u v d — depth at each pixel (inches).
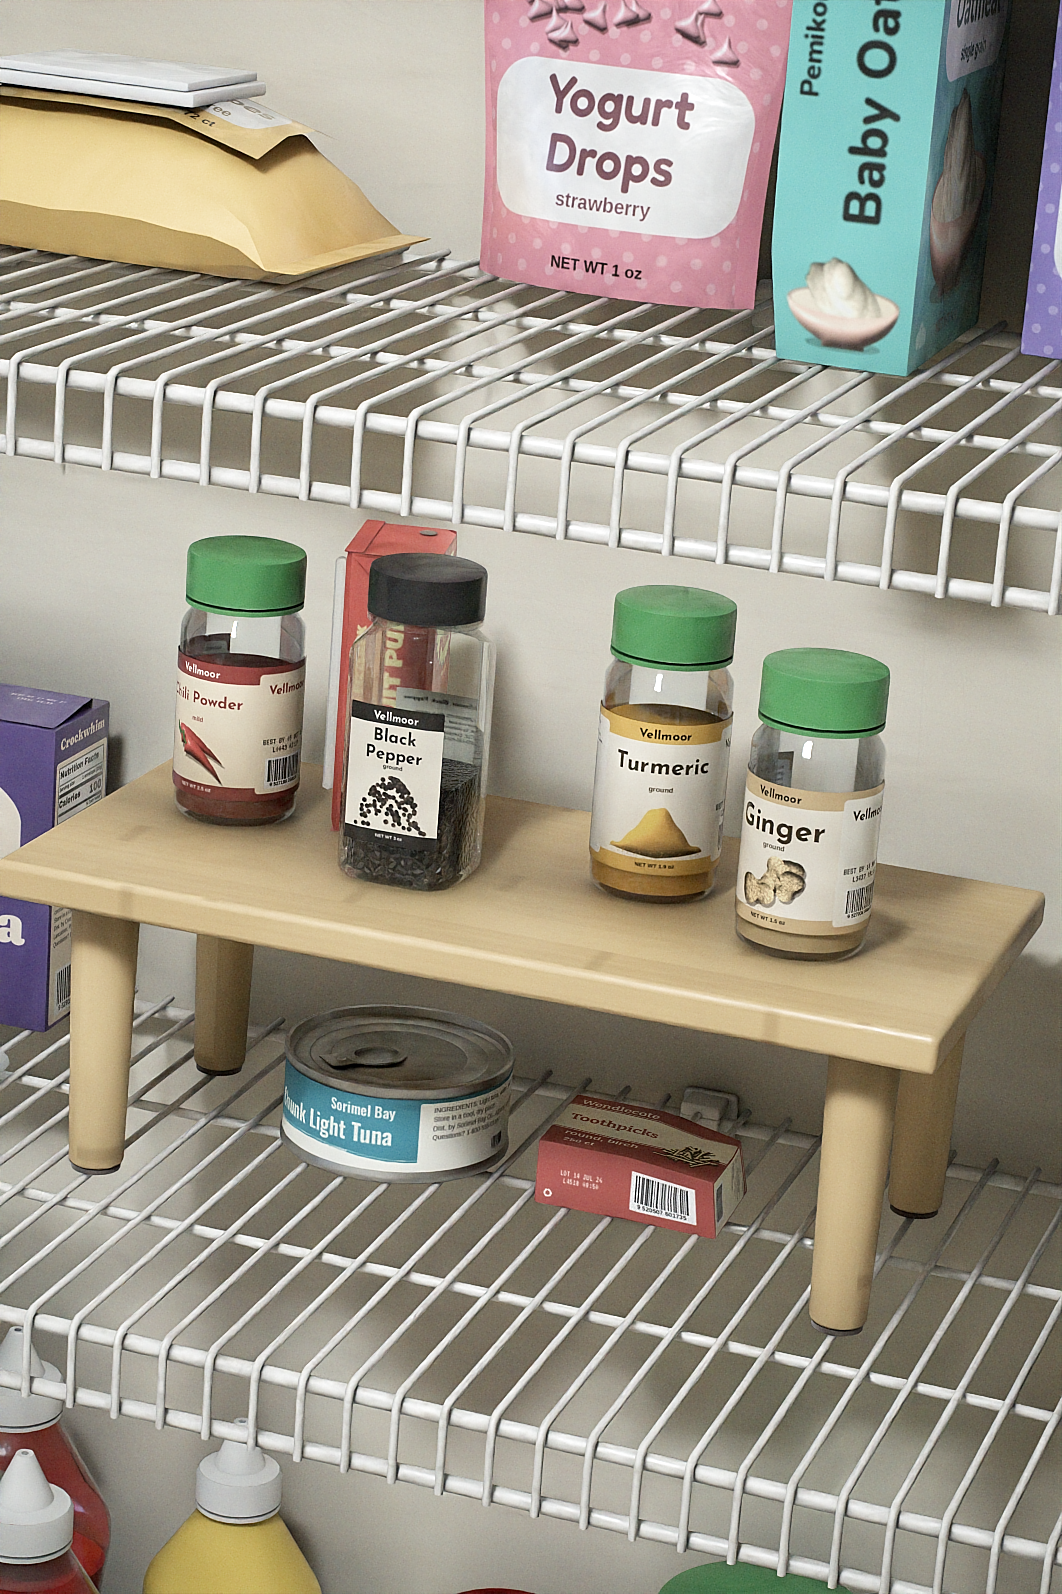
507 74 52.35
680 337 50.02
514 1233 59.32
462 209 55.10
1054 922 54.90
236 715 52.49
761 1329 58.29
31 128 52.09
